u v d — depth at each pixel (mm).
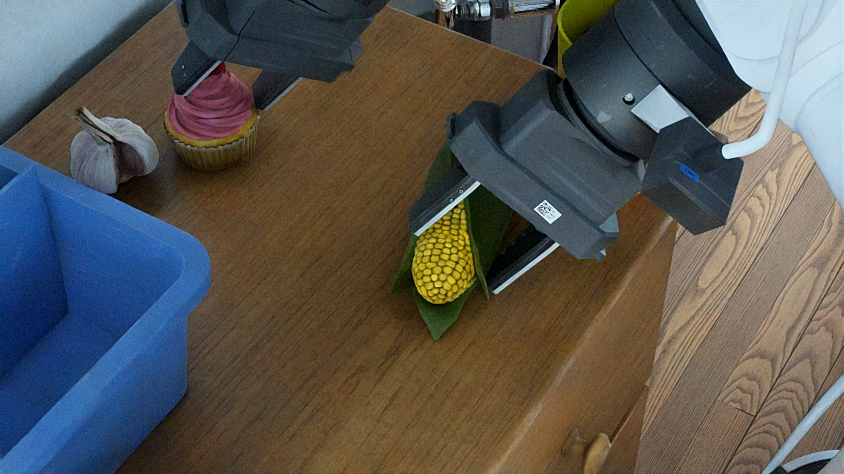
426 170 1040
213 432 886
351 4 906
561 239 904
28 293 898
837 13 750
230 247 989
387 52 1129
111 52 1164
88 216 871
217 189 1027
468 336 937
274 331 939
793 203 2330
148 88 1099
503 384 911
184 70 992
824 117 762
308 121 1075
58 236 900
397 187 1029
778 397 2069
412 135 1065
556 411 995
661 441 2017
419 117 1078
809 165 2390
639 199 1021
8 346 901
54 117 1077
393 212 1012
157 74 1110
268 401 902
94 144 1004
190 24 942
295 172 1038
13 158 893
